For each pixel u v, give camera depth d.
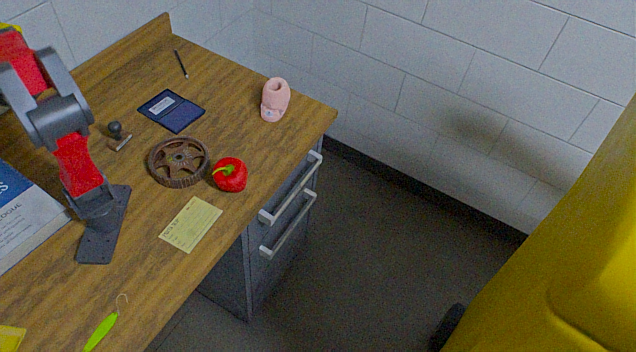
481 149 1.714
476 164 1.775
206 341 1.577
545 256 0.733
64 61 1.164
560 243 0.687
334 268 1.805
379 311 1.709
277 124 1.220
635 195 0.453
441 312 1.729
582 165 1.533
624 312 0.438
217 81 1.307
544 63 1.372
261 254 1.328
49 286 0.880
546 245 0.782
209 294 1.622
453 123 1.702
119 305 0.870
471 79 1.539
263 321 1.642
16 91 0.614
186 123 1.175
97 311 0.859
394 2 1.498
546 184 1.663
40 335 0.821
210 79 1.310
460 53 1.496
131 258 0.935
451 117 1.689
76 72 1.177
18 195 0.955
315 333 1.633
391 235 1.929
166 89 1.259
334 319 1.673
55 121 0.641
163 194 1.043
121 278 0.905
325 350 1.598
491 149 1.690
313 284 1.753
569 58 1.323
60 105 0.645
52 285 0.882
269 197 1.095
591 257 0.446
